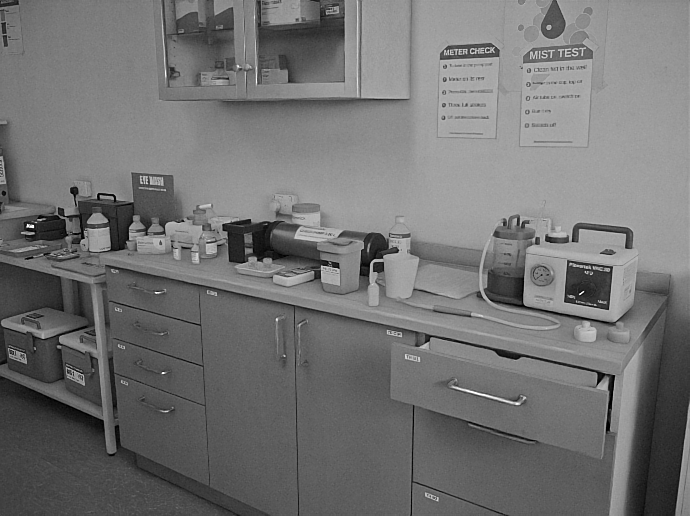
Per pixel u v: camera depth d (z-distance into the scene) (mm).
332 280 1838
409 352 1524
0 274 3346
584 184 1905
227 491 2211
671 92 1732
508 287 1735
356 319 1754
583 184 1907
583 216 1924
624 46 1776
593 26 1810
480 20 1992
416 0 2101
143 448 2454
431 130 2156
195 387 2206
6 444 2796
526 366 1485
